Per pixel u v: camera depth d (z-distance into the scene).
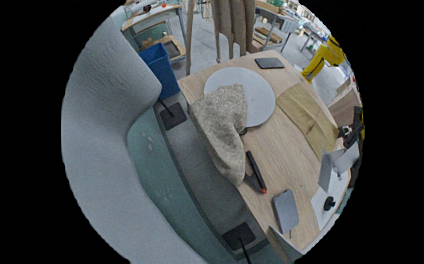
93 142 0.092
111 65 0.097
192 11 0.304
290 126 0.298
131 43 1.011
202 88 0.346
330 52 0.242
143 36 1.500
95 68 0.075
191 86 0.350
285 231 0.179
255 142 0.283
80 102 0.074
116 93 0.131
